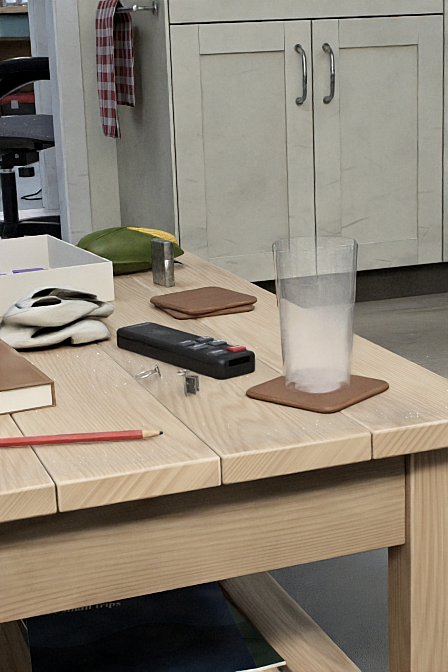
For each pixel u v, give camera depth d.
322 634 1.202
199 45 2.890
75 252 1.541
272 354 1.177
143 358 1.181
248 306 1.356
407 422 0.962
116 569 0.938
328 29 2.981
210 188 2.986
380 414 0.985
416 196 3.165
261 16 2.921
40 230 3.982
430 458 1.003
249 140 2.990
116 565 0.937
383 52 3.047
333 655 1.162
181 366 1.138
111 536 0.930
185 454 0.910
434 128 3.129
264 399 1.028
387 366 1.121
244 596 1.289
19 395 1.026
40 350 1.226
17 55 8.030
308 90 3.000
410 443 0.957
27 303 1.267
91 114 3.443
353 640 1.477
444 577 1.034
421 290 3.306
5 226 3.937
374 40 3.024
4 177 3.957
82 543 0.923
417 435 0.958
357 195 3.112
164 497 0.938
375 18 3.012
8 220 3.991
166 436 0.952
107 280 1.430
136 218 3.345
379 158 3.108
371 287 3.257
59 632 1.211
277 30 2.941
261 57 2.952
